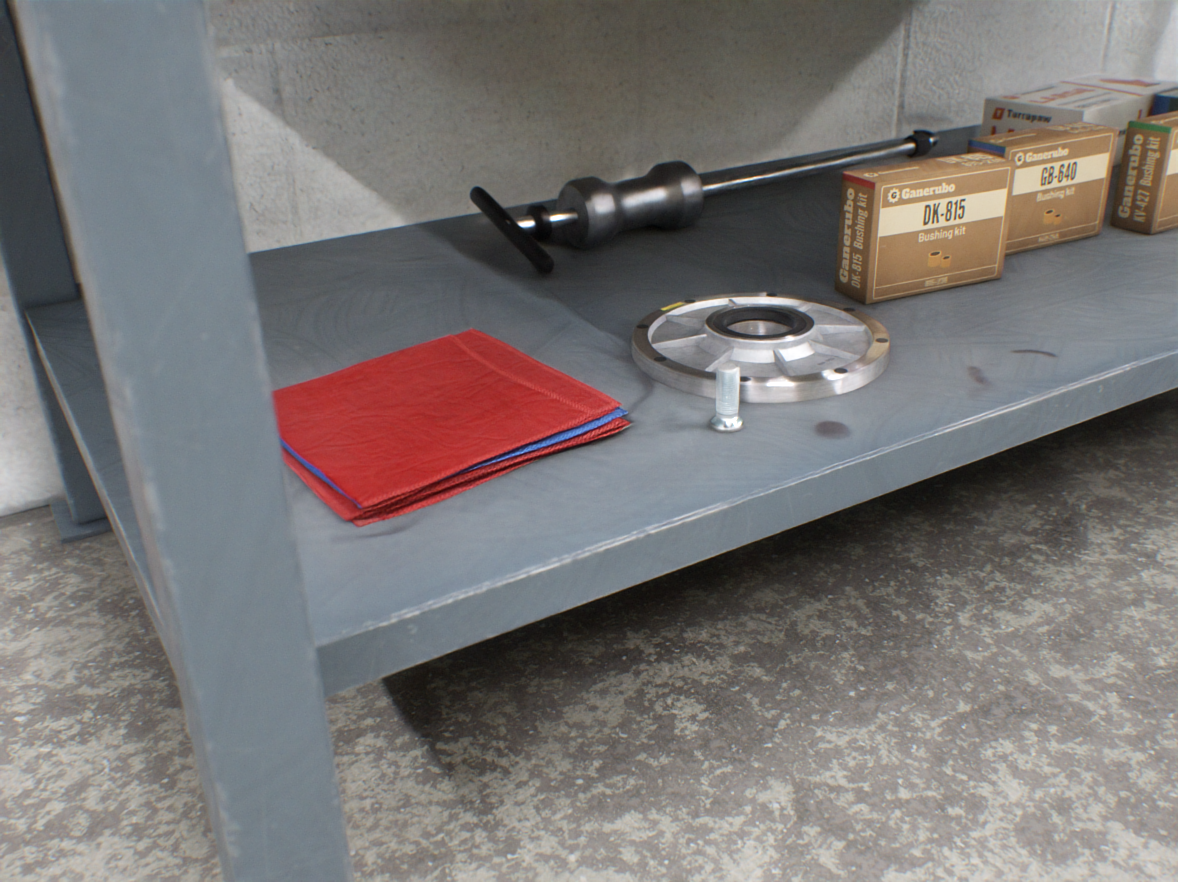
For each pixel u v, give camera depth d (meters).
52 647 0.892
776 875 0.664
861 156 1.229
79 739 0.792
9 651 0.889
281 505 0.421
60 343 0.881
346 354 0.839
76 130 0.340
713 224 1.126
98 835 0.710
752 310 0.831
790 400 0.735
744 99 1.352
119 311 0.366
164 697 0.831
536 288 0.964
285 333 0.884
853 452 0.669
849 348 0.791
